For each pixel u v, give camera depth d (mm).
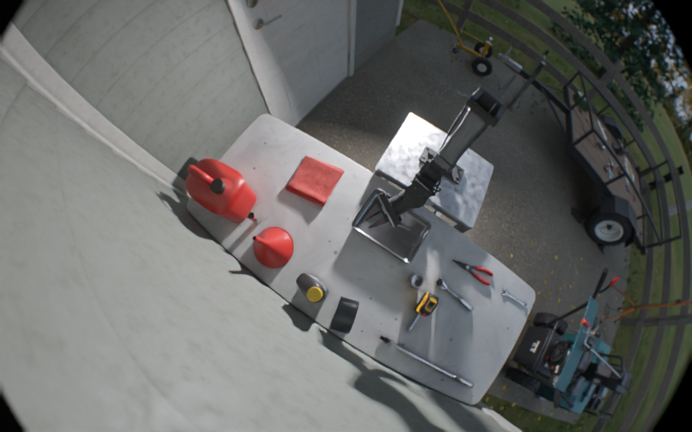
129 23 346
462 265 757
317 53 1383
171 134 836
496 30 1853
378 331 714
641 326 731
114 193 353
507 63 1520
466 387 631
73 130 309
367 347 700
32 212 89
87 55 281
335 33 1363
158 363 141
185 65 679
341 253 790
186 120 869
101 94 418
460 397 620
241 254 793
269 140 920
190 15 521
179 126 852
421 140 865
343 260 784
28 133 110
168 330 193
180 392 130
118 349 107
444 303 732
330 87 1858
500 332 685
